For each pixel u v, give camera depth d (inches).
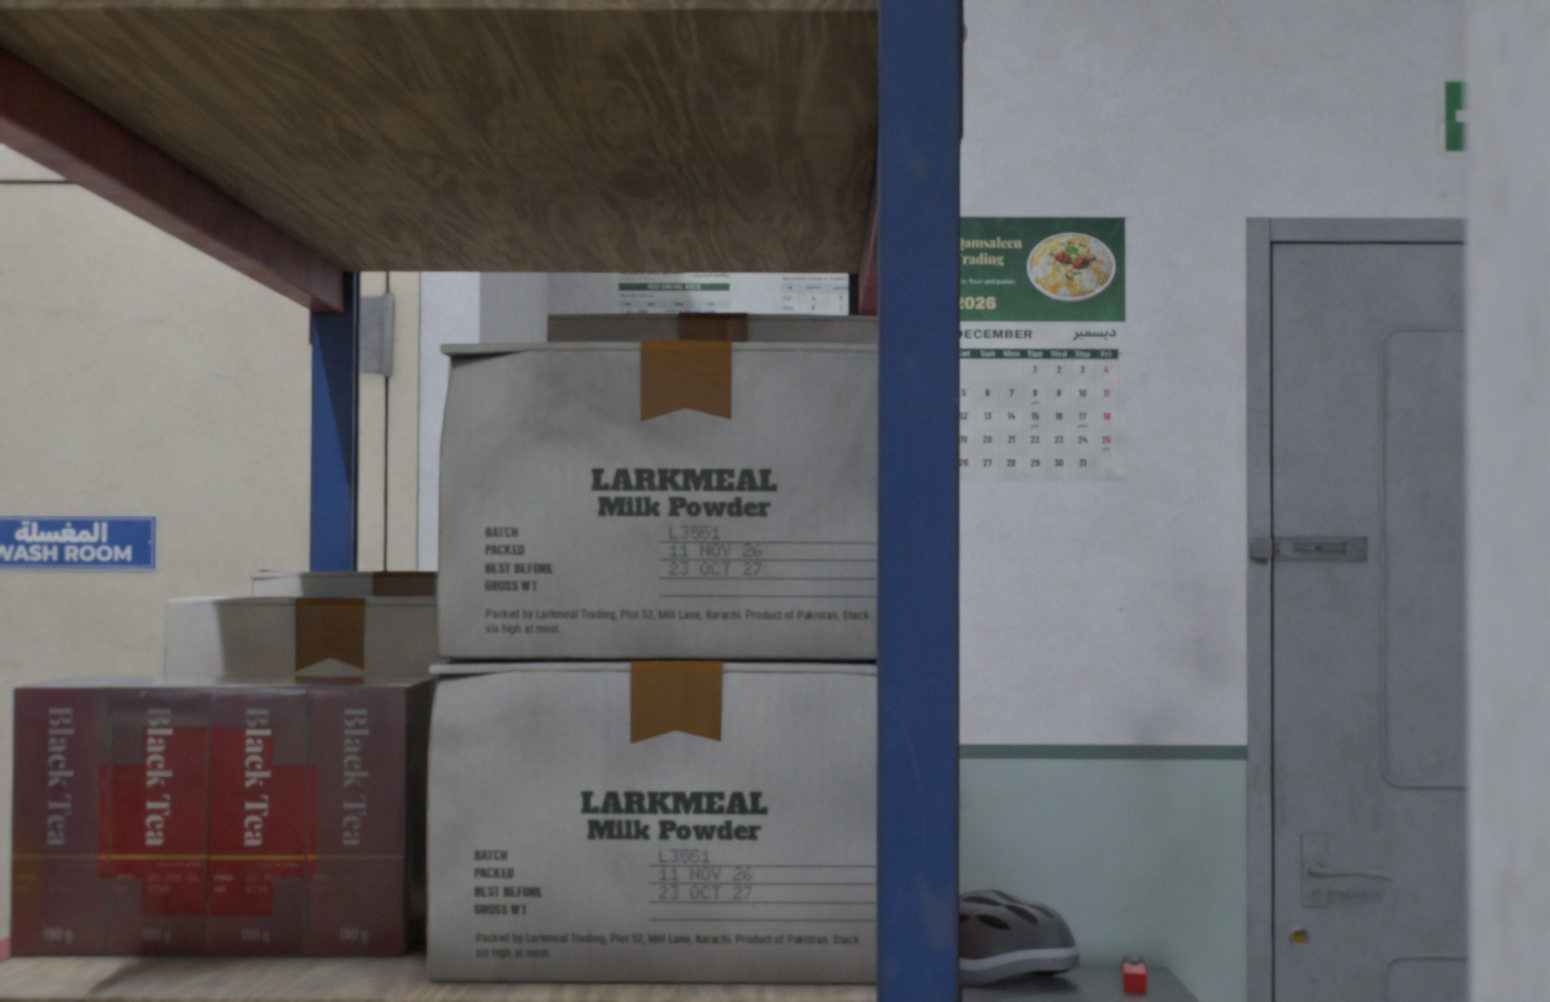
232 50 65.16
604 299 195.90
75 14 61.07
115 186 76.10
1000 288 195.73
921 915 57.90
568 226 97.28
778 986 61.58
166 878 66.04
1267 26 196.40
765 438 62.34
